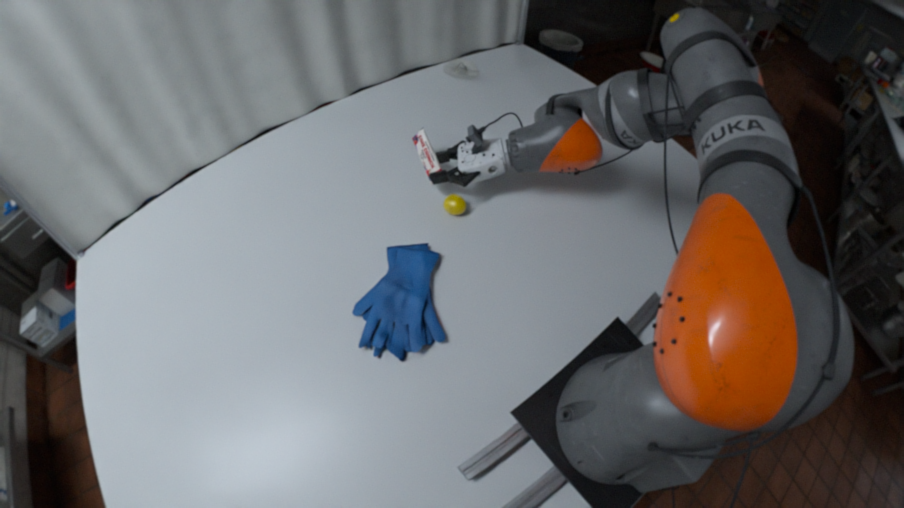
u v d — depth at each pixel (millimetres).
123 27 515
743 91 284
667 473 394
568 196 870
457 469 538
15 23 321
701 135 342
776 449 1012
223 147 960
